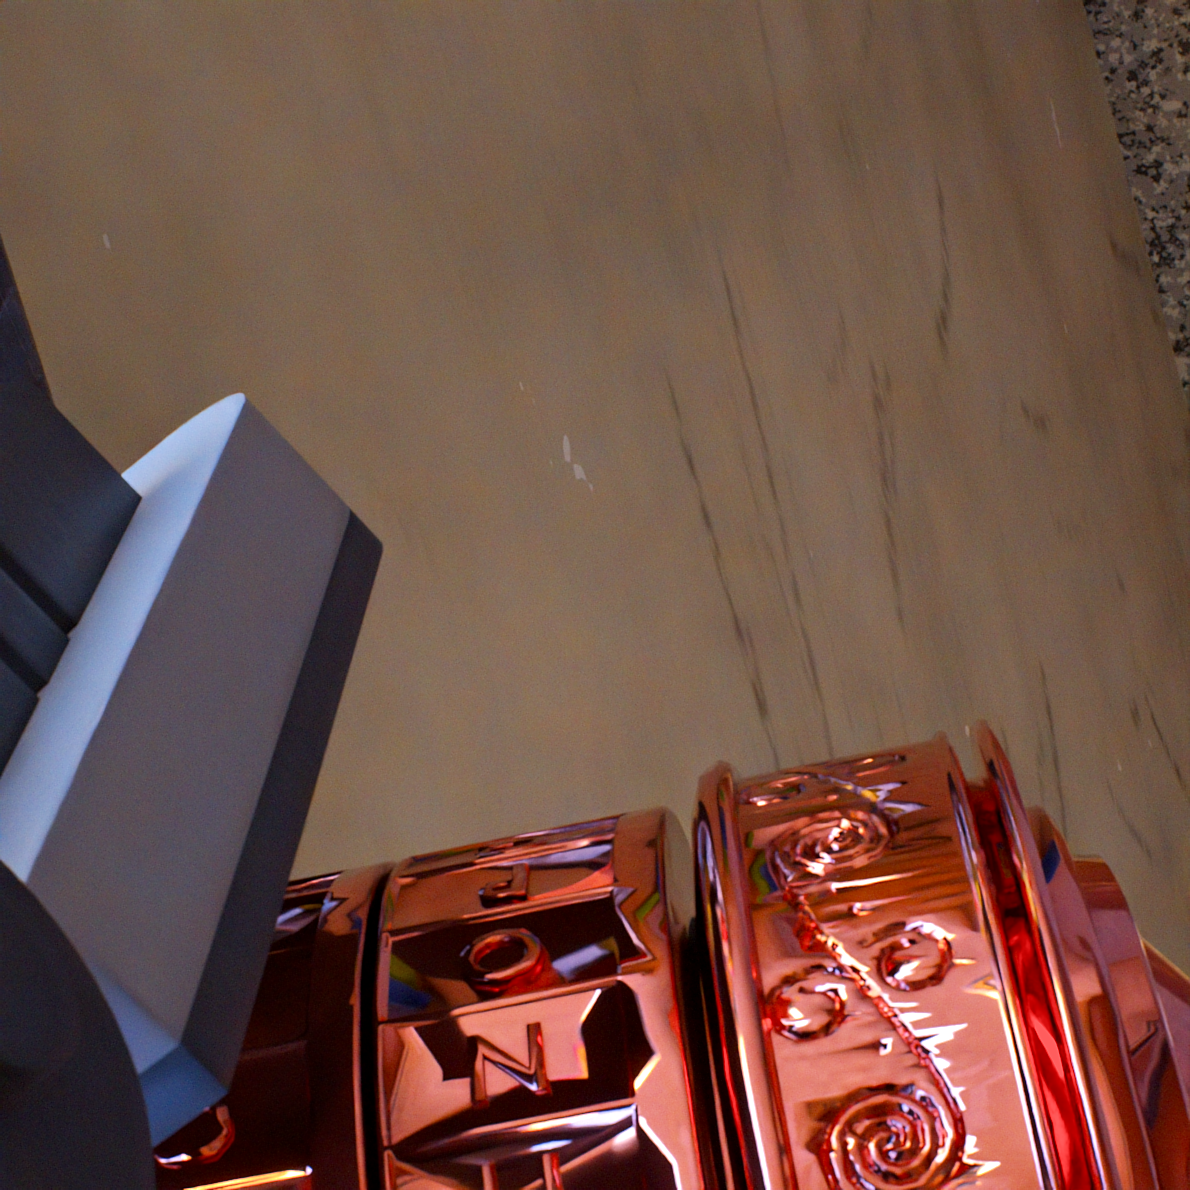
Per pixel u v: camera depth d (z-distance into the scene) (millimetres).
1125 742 827
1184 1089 88
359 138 396
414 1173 86
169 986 69
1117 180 1064
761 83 608
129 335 321
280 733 83
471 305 421
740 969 87
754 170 587
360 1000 91
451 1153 86
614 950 90
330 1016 90
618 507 462
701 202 546
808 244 614
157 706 77
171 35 348
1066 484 831
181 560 84
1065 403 859
